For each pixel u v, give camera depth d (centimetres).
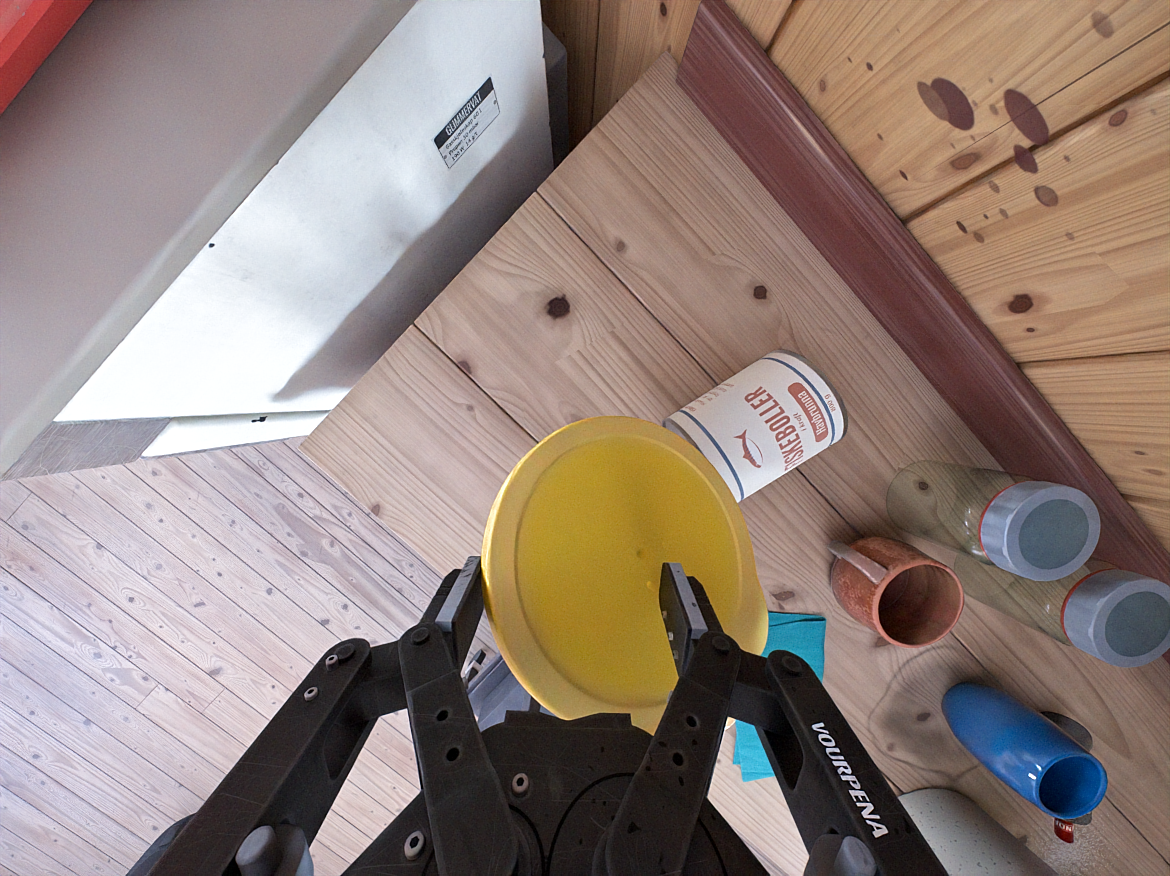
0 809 131.7
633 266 35.7
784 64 27.8
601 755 7.9
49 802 132.2
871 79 24.6
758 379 29.8
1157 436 27.9
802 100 28.1
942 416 38.9
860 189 29.0
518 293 35.6
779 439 28.2
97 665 126.8
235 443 38.1
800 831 8.5
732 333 36.9
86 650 126.0
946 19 20.2
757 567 40.1
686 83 32.9
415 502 37.7
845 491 39.4
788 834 44.4
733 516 18.5
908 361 38.0
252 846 6.2
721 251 35.9
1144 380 25.9
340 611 128.0
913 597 38.3
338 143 23.2
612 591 14.8
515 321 35.9
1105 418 29.8
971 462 39.6
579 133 56.0
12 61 17.4
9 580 122.1
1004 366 31.3
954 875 36.5
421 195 32.0
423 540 38.2
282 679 130.1
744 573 17.6
